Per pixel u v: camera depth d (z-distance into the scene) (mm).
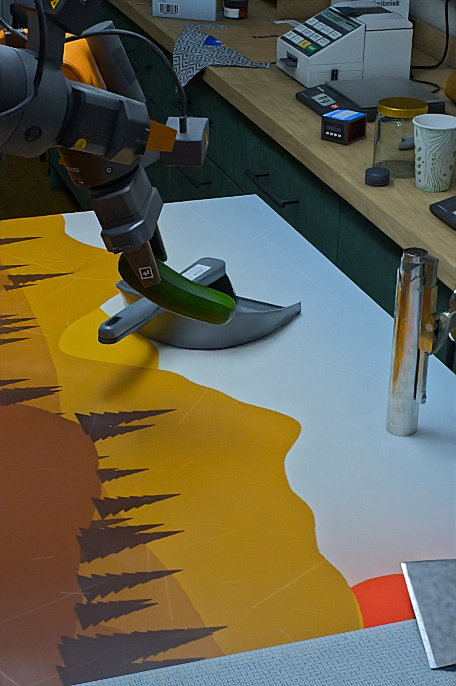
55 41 1166
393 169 2321
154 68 3403
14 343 1874
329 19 2841
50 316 1955
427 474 1582
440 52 2996
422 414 1712
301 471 1583
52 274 2094
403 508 1516
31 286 2051
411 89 2663
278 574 1399
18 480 1553
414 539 1461
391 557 1430
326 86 2695
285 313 1927
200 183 3054
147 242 1570
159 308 1811
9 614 1330
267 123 2606
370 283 2279
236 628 1317
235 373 1805
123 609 1341
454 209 2097
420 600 1324
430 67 2936
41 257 2155
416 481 1568
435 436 1663
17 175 5043
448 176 2217
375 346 1887
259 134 2718
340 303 2016
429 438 1658
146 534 1460
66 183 4637
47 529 1465
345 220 2350
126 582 1381
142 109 1199
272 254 2184
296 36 2842
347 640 1303
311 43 2787
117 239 1540
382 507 1517
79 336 1898
